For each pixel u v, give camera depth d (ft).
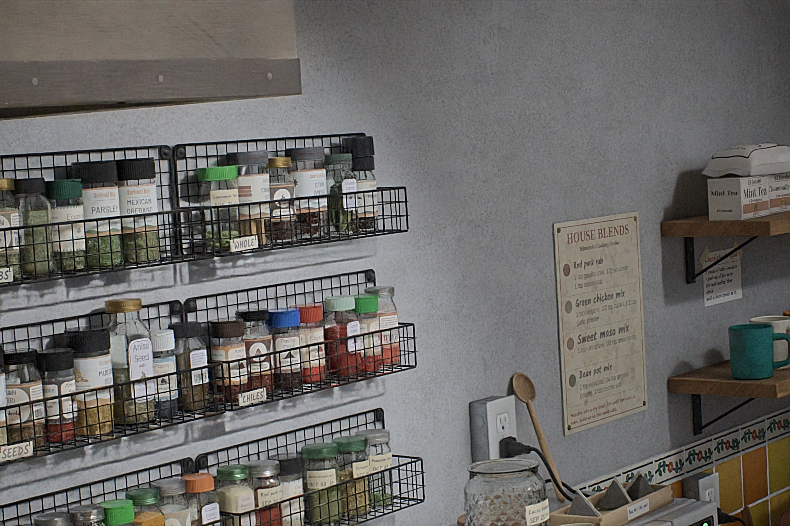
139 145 6.745
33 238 6.024
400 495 7.655
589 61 9.328
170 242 6.545
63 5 3.880
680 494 10.065
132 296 6.719
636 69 9.718
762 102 10.951
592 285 9.334
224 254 6.777
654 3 9.876
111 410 6.313
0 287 5.912
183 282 6.936
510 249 8.744
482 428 8.419
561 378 9.107
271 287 7.346
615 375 9.525
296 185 7.233
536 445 8.936
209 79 4.242
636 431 9.731
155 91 4.099
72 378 6.231
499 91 8.664
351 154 7.528
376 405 7.904
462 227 8.421
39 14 3.825
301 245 7.128
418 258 8.147
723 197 9.673
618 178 9.567
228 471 6.905
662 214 9.952
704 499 10.023
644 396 9.774
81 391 6.196
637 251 9.706
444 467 8.313
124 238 6.490
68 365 6.209
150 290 6.794
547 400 9.015
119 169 6.455
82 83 3.920
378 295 7.575
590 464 9.350
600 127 9.417
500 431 8.455
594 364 9.353
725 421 10.571
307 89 7.523
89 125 6.542
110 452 6.631
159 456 6.834
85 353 6.455
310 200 7.230
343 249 7.717
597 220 9.372
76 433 6.284
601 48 9.424
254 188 6.962
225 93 4.286
